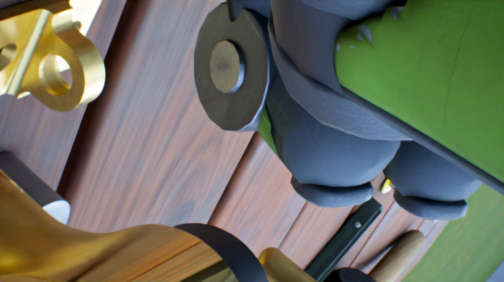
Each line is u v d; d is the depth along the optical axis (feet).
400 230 3.877
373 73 0.292
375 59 0.288
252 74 0.424
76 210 1.178
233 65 0.430
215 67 0.440
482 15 0.263
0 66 0.819
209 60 0.446
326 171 0.409
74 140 1.106
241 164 1.619
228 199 1.668
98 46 0.957
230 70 0.433
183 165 1.373
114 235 0.592
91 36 0.933
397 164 0.450
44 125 0.976
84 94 0.815
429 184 0.447
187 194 1.471
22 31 0.805
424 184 0.448
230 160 1.527
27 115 0.935
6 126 0.916
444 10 0.270
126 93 1.074
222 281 0.590
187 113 1.255
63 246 0.559
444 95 0.277
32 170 1.020
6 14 0.780
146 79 1.091
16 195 0.579
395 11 0.280
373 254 3.674
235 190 1.658
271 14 0.341
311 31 0.306
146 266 0.552
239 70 0.427
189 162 1.384
